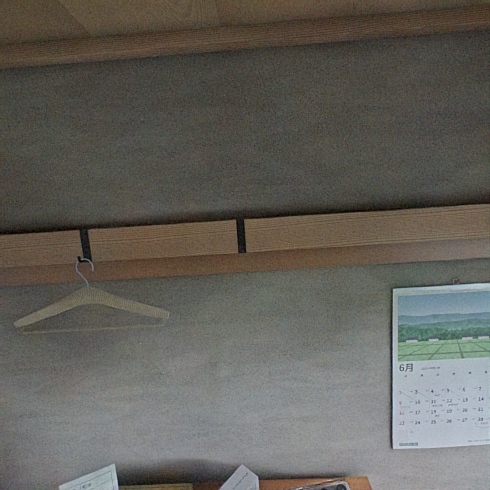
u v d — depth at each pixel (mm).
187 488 792
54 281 786
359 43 703
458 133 727
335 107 724
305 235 723
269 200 758
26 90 732
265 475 867
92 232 732
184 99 728
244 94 724
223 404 839
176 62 717
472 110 719
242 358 819
